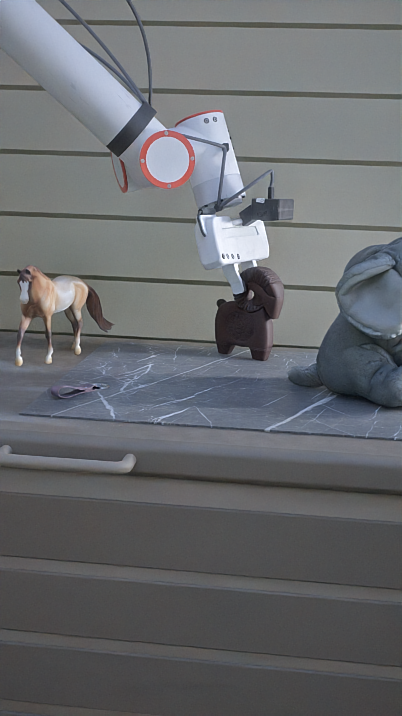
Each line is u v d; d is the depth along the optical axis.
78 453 0.888
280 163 1.451
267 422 0.955
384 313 1.016
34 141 1.493
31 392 1.061
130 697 0.957
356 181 1.443
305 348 1.517
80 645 0.955
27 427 0.913
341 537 0.884
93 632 0.944
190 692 0.946
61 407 0.987
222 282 1.509
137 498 0.907
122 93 1.099
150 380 1.135
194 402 1.030
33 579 0.938
